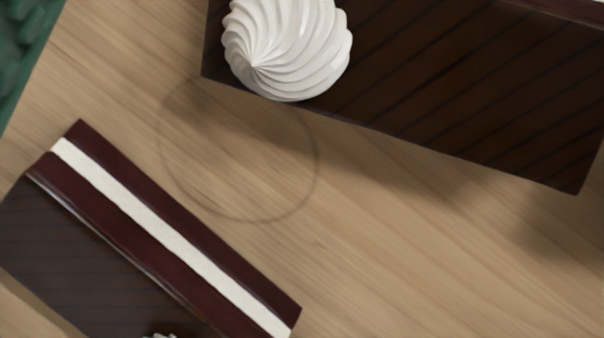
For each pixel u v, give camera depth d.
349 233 0.358
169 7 0.328
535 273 0.340
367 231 0.355
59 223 0.345
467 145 0.272
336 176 0.345
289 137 0.342
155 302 0.352
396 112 0.274
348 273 0.369
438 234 0.345
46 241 0.353
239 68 0.259
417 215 0.343
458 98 0.265
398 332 0.378
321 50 0.254
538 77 0.254
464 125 0.269
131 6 0.333
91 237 0.344
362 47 0.266
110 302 0.361
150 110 0.356
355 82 0.273
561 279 0.338
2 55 0.061
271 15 0.249
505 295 0.350
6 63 0.065
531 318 0.352
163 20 0.332
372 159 0.336
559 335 0.352
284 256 0.375
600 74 0.248
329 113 0.281
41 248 0.356
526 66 0.253
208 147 0.357
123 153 0.372
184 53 0.337
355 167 0.340
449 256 0.349
